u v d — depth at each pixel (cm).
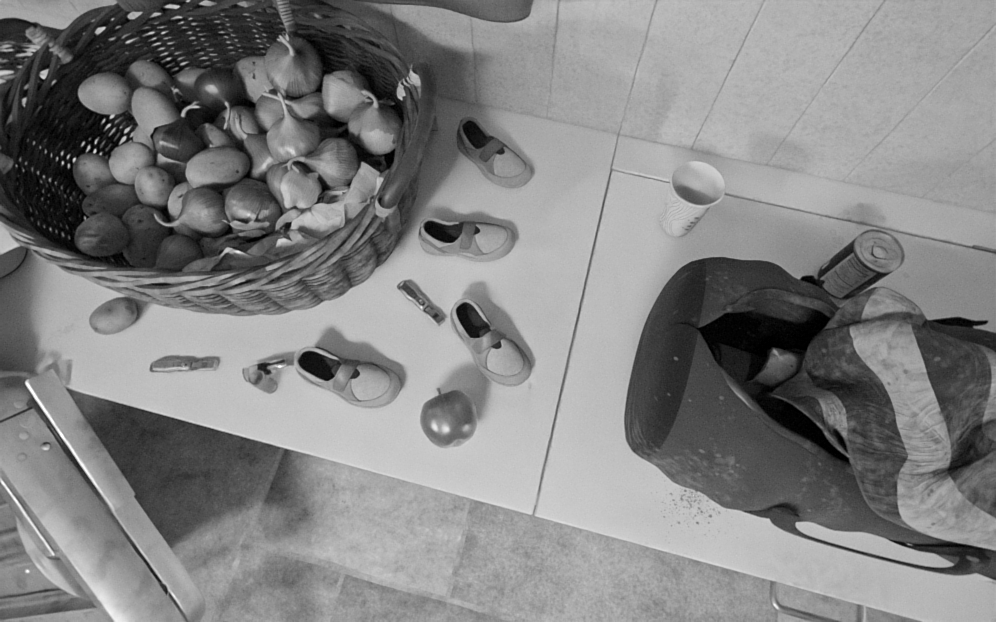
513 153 88.9
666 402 55.7
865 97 75.6
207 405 76.2
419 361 78.8
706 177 80.7
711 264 62.3
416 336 80.2
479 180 90.4
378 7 82.4
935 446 50.5
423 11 81.0
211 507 116.7
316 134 72.3
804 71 74.2
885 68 70.9
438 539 114.8
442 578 112.1
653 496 72.3
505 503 71.8
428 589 111.3
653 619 109.7
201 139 74.0
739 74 77.2
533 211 88.4
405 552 113.8
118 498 79.1
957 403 51.6
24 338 79.5
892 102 75.2
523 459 73.9
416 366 78.6
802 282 63.2
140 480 118.5
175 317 80.9
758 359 70.6
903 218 88.6
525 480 72.9
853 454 55.5
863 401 56.1
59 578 74.8
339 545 114.2
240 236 71.6
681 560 113.8
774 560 69.6
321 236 71.3
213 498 117.3
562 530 115.7
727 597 111.3
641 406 60.2
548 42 80.5
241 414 75.8
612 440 75.0
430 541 114.6
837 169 89.0
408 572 112.4
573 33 78.0
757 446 54.4
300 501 117.3
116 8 73.7
